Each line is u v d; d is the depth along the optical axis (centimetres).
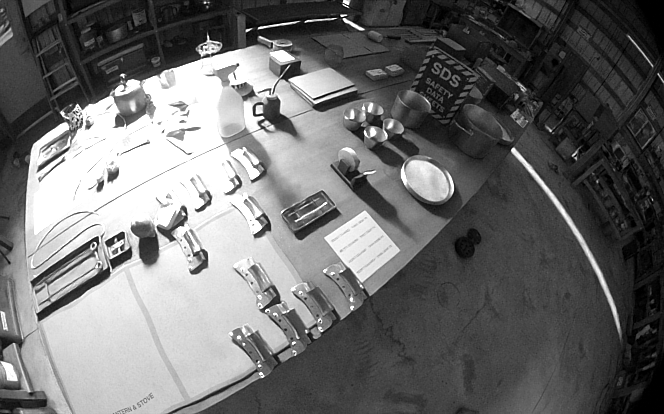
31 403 53.5
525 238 191.9
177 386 45.0
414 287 155.4
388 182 86.3
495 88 131.5
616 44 173.6
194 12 206.8
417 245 74.9
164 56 243.6
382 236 74.8
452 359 131.1
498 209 204.3
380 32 169.6
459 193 89.3
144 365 45.7
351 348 130.9
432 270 163.5
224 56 118.0
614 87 236.7
